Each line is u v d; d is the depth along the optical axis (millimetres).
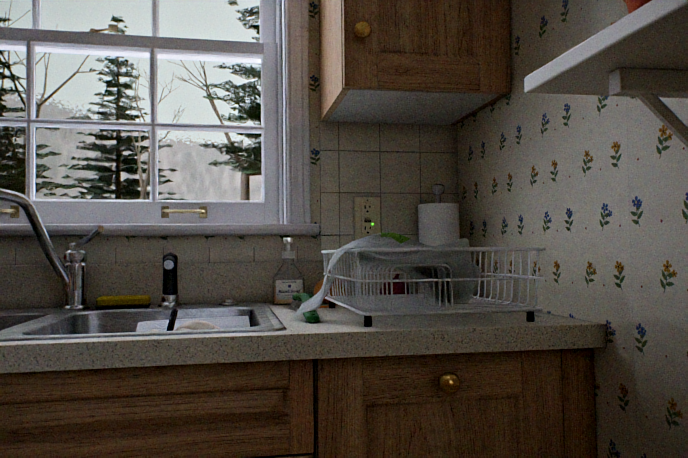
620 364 957
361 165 1572
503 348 957
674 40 560
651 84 643
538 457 991
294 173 1536
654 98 646
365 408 945
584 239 1049
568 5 1099
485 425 978
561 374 1004
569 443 1008
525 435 989
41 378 861
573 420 1011
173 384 892
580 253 1061
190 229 1462
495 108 1395
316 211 1553
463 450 970
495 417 984
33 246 1429
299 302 1234
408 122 1583
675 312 840
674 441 845
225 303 1388
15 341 859
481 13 1300
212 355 876
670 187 848
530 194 1235
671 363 848
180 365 895
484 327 953
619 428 961
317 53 1570
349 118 1528
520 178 1277
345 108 1424
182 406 896
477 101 1374
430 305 1093
